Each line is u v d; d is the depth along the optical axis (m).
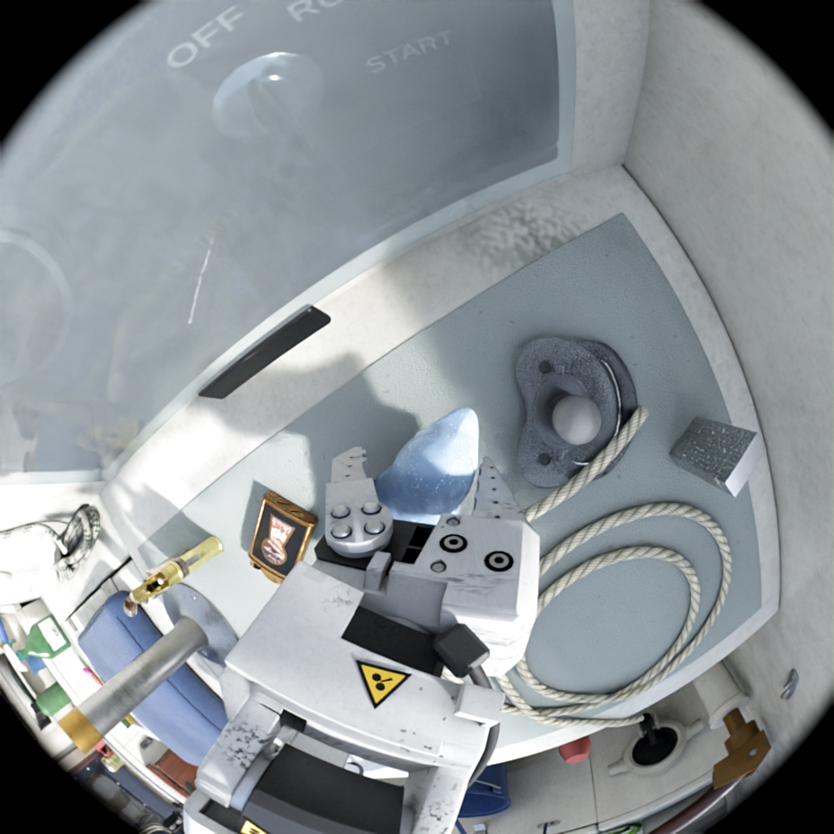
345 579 0.096
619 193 0.170
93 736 0.075
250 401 0.226
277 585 0.240
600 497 0.195
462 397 0.202
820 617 0.097
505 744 0.232
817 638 0.093
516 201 0.183
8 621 0.332
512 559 0.094
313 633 0.070
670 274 0.172
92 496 0.273
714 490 0.180
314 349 0.214
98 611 0.256
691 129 0.091
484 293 0.193
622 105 0.112
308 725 0.055
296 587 0.079
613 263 0.177
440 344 0.200
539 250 0.185
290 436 0.222
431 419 0.206
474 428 0.150
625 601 0.199
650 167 0.145
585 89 0.101
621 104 0.111
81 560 0.279
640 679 0.199
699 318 0.172
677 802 0.217
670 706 0.521
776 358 0.130
